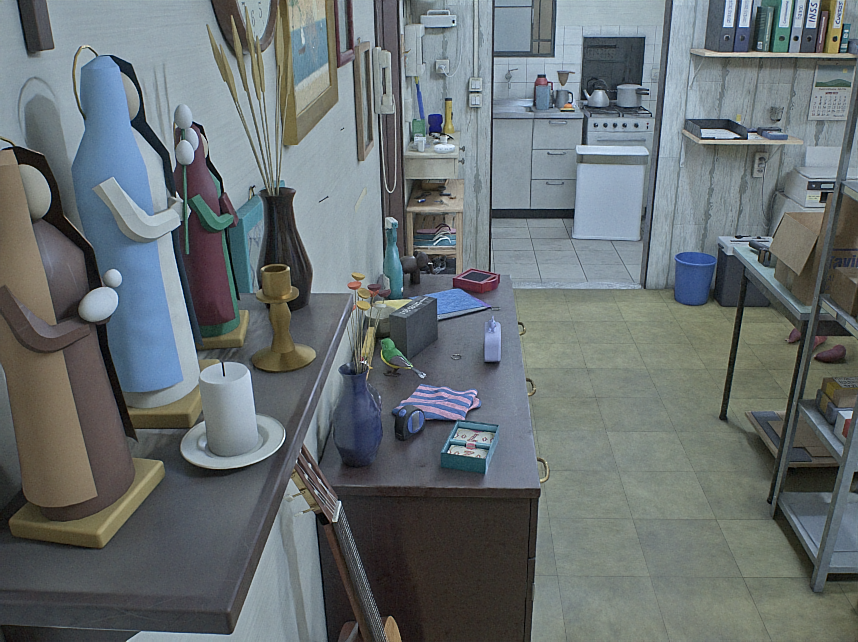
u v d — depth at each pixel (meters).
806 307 2.481
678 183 4.553
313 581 1.614
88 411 0.477
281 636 1.333
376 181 2.680
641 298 4.679
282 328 0.716
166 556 0.477
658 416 3.376
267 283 0.693
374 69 2.545
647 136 5.937
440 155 3.795
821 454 2.892
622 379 3.705
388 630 1.527
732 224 4.637
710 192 4.565
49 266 0.437
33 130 0.562
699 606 2.320
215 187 0.710
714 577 2.435
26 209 0.423
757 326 4.266
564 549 2.576
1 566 0.468
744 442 3.168
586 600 2.355
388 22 3.374
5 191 0.415
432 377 2.020
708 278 4.489
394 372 2.021
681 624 2.254
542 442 3.196
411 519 1.621
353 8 2.119
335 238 1.866
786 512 2.591
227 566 0.468
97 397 0.484
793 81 4.287
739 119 4.307
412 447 1.709
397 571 1.680
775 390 3.577
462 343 2.213
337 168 1.887
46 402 0.453
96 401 0.483
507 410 1.854
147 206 0.562
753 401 3.484
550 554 2.554
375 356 2.141
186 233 0.609
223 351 0.755
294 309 0.853
